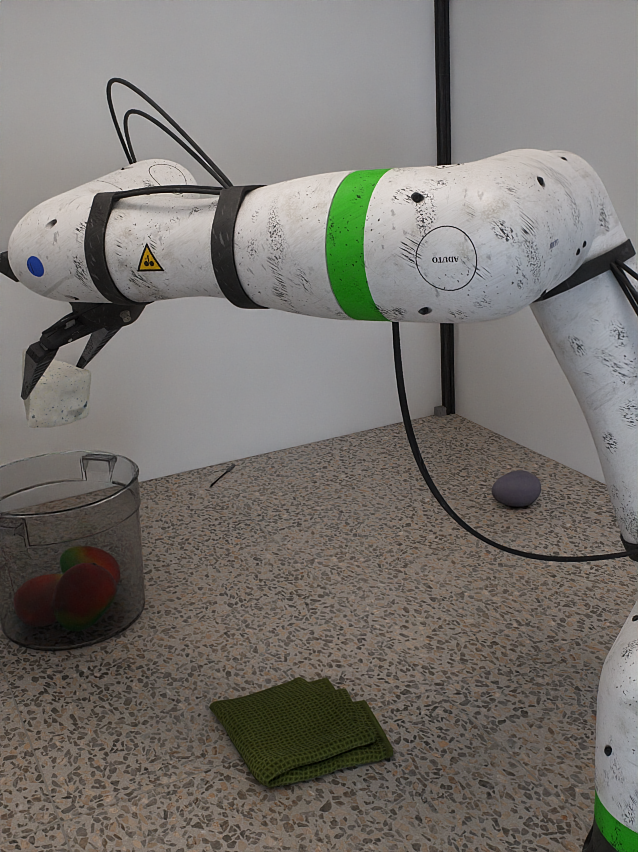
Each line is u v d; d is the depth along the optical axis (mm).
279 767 1052
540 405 1852
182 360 1844
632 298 907
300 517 1684
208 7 1692
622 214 1569
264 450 1970
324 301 840
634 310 907
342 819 1010
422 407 2105
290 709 1150
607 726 840
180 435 1883
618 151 1550
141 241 923
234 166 1786
